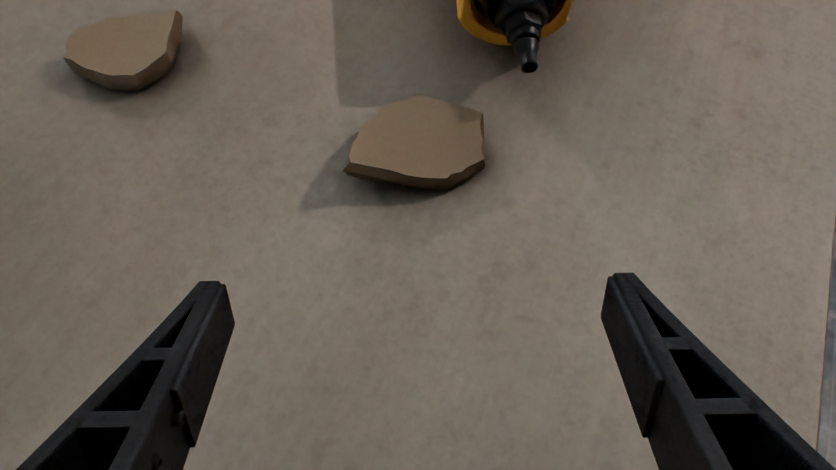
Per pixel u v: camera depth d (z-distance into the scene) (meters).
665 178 0.187
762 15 0.229
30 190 0.173
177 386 0.093
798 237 0.178
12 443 0.138
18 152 0.179
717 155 0.192
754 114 0.202
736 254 0.174
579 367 0.154
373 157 0.172
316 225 0.172
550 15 0.201
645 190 0.184
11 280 0.158
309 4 0.219
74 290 0.158
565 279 0.167
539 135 0.193
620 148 0.192
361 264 0.166
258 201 0.175
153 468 0.086
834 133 0.200
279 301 0.159
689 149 0.193
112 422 0.087
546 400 0.149
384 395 0.148
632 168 0.188
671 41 0.219
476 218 0.176
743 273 0.171
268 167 0.181
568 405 0.149
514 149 0.189
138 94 0.193
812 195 0.186
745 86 0.209
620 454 0.143
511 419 0.146
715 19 0.226
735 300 0.166
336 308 0.159
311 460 0.139
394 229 0.172
